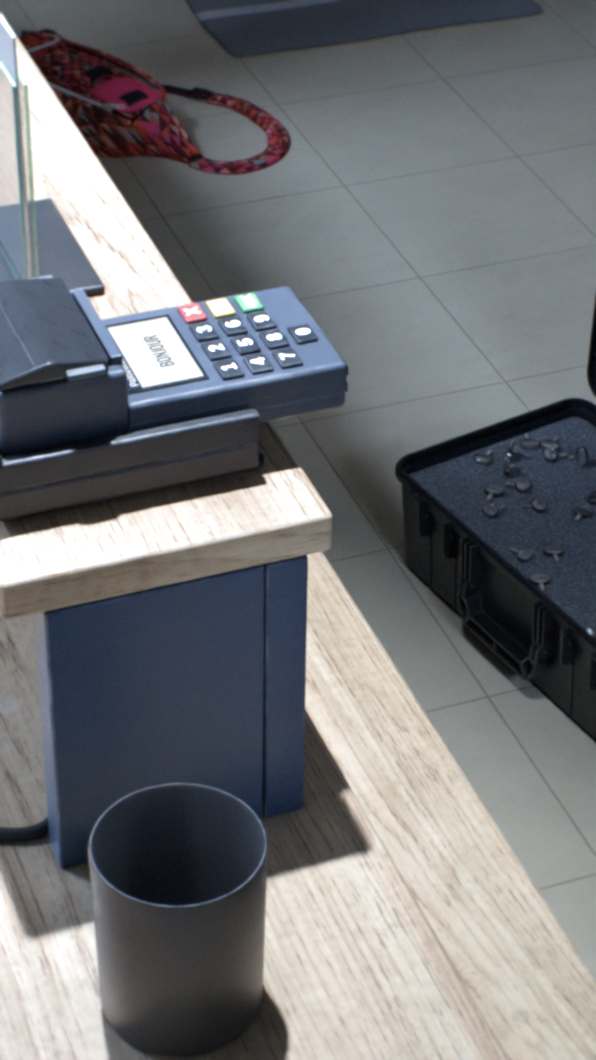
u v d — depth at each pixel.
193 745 1.156
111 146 3.736
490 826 1.519
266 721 1.165
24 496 1.083
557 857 2.491
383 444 3.111
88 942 1.133
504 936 1.441
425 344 3.313
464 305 3.400
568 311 3.391
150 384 1.102
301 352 1.128
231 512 1.103
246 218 3.599
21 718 1.264
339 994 1.108
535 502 2.778
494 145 3.805
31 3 4.225
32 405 1.068
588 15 4.218
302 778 1.197
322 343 1.134
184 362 1.117
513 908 1.460
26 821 1.200
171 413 1.099
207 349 1.125
